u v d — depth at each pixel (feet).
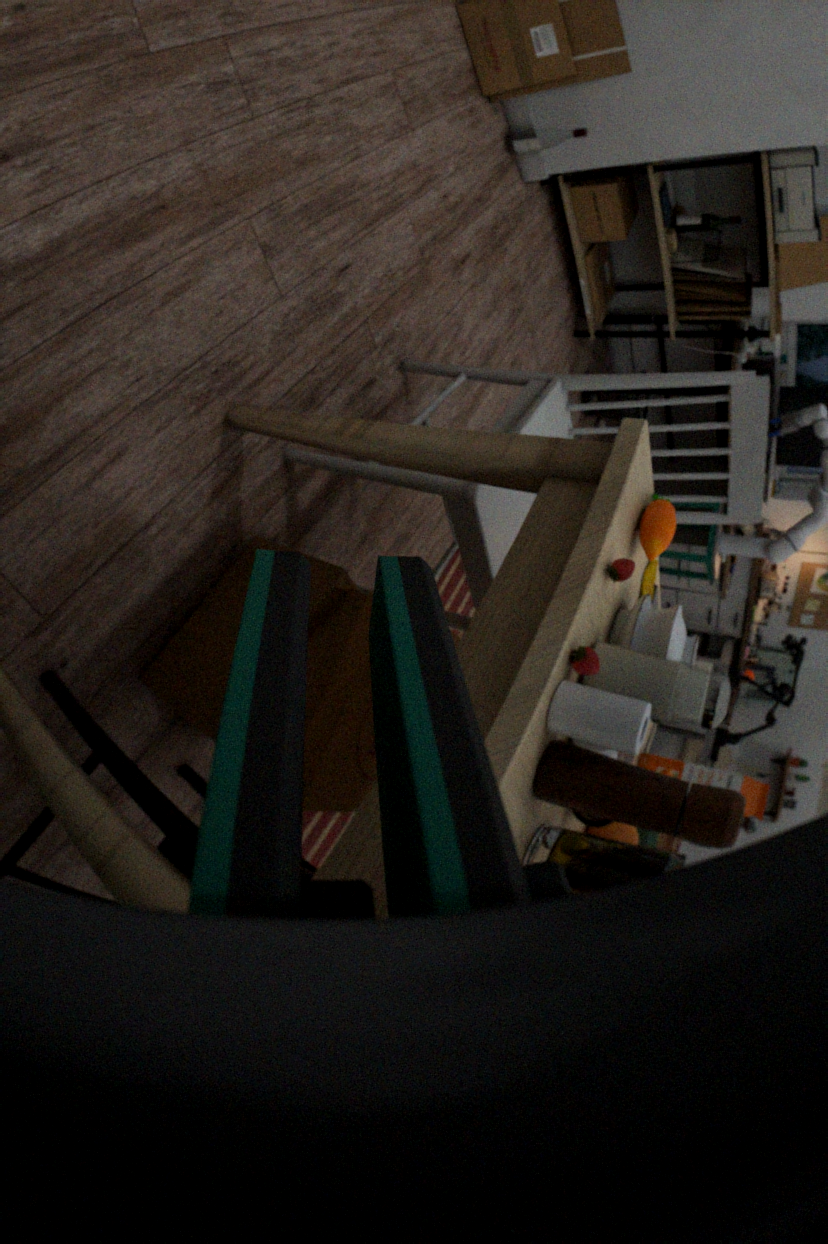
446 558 4.112
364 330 4.432
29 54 2.312
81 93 2.562
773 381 8.655
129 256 2.827
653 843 2.212
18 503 2.267
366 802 1.170
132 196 2.837
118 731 2.505
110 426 2.706
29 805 1.991
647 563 2.165
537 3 5.465
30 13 2.290
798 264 7.297
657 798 1.036
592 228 7.624
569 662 1.365
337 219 4.195
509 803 1.078
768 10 4.611
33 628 2.234
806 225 6.043
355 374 4.333
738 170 7.418
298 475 3.809
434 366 4.584
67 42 2.472
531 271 7.137
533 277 7.187
